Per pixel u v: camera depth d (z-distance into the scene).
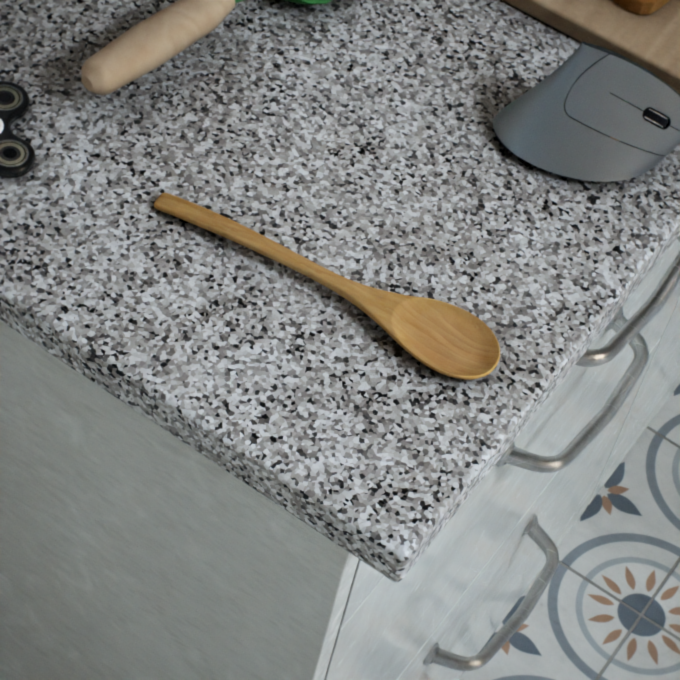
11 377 1.211
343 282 1.136
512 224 1.204
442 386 1.119
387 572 1.064
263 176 1.197
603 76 1.209
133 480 1.203
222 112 1.224
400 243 1.180
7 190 1.159
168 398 1.086
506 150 1.242
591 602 2.119
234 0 1.241
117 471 1.208
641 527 2.189
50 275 1.125
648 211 1.228
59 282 1.123
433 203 1.204
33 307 1.110
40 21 1.249
